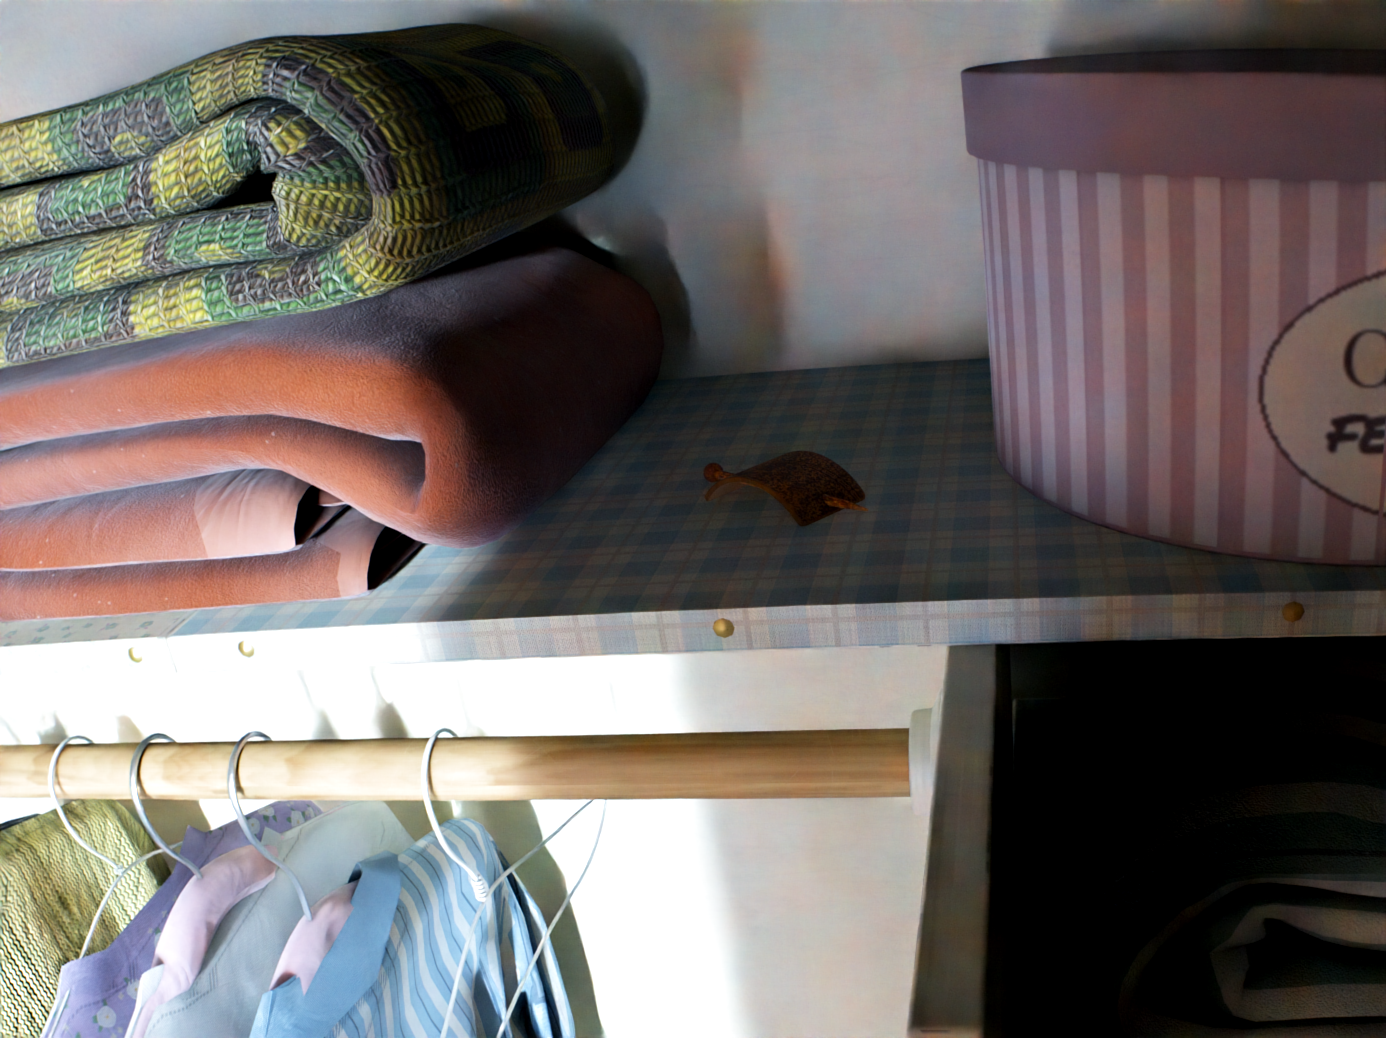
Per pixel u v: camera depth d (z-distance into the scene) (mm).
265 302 496
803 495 580
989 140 509
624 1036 1161
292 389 511
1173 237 449
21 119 474
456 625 528
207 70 454
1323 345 439
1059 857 751
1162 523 509
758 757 609
